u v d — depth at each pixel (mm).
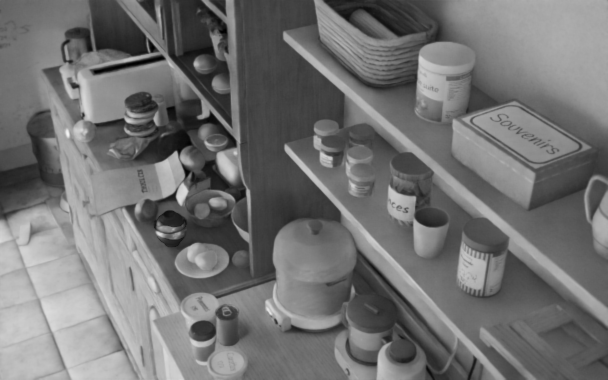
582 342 1610
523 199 1447
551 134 1496
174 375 2338
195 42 2584
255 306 2377
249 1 2011
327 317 2257
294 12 2079
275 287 2350
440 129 1658
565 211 1446
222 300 2397
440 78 1620
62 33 4306
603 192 1489
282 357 2224
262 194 2326
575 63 1524
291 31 2010
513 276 1772
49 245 4036
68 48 3426
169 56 2563
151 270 2658
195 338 2141
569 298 1709
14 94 4359
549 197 1457
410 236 1878
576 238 1389
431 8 1870
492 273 1687
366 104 1743
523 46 1634
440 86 1629
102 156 2985
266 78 2141
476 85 1797
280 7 2055
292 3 2064
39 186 4418
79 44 3401
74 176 3527
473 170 1539
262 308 2370
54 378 3379
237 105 2147
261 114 2190
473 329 1650
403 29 1894
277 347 2252
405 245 1854
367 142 2114
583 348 1611
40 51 4304
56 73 3473
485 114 1551
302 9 2085
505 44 1679
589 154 1449
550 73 1587
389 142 2186
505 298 1719
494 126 1518
